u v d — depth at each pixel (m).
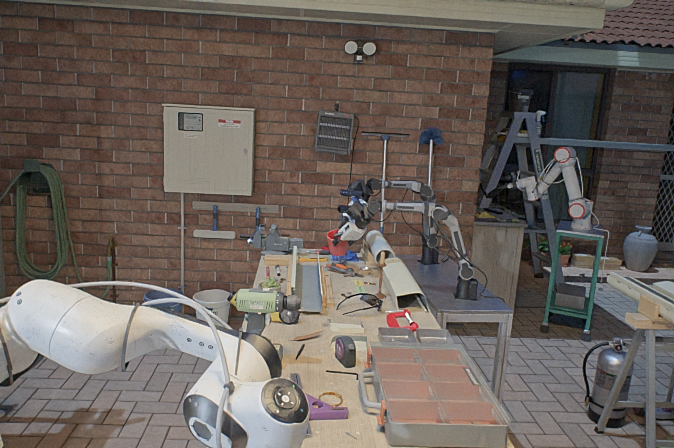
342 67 3.929
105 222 4.077
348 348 1.649
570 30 3.749
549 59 5.607
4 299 0.915
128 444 2.687
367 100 3.984
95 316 0.837
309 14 3.708
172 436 2.774
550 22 3.448
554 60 5.611
